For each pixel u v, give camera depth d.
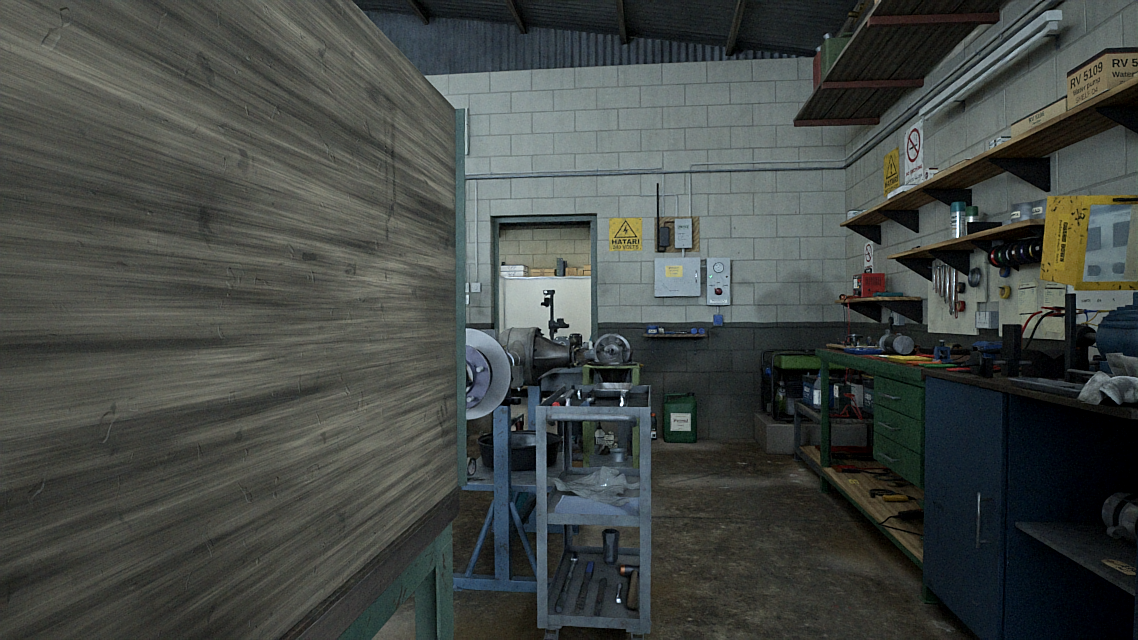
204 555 0.361
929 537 2.332
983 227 2.877
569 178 5.858
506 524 2.542
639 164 5.782
